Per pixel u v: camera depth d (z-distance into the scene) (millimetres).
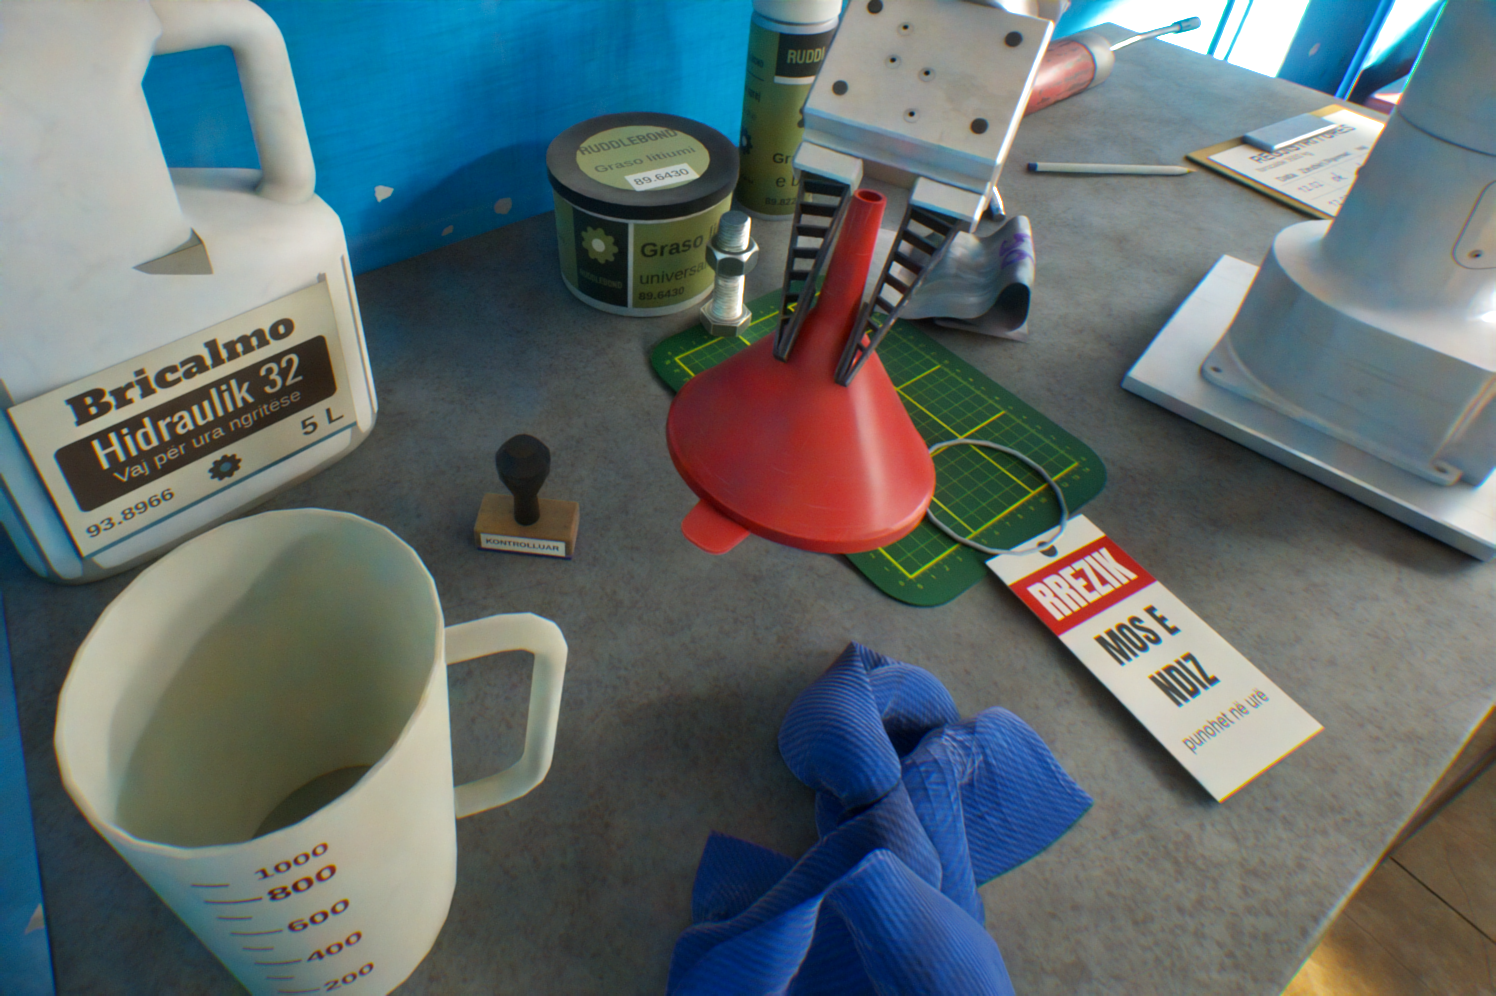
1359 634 447
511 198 740
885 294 657
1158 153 842
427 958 340
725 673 430
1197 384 569
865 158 368
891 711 393
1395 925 1100
